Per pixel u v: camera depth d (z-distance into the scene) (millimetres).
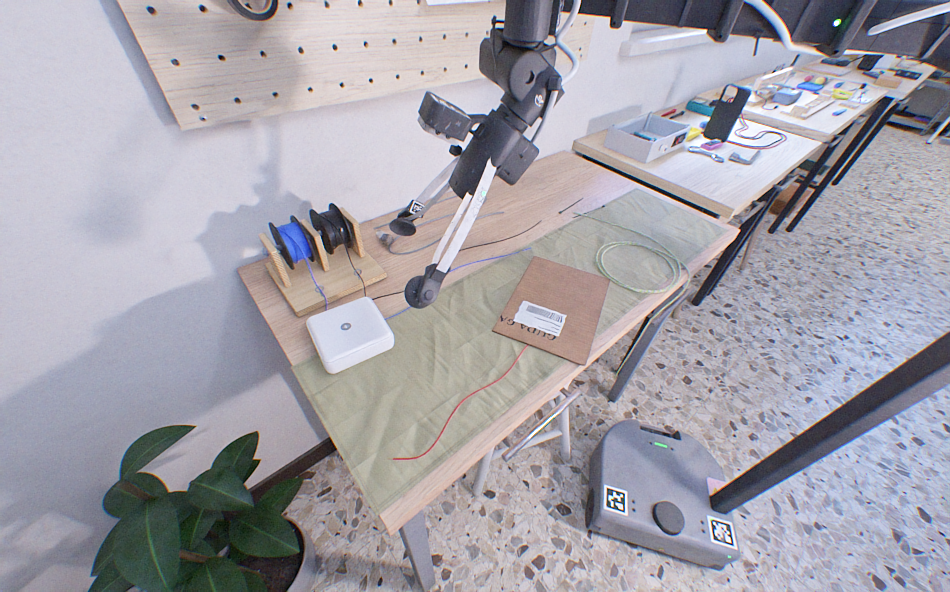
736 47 1492
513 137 398
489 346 549
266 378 833
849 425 627
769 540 1050
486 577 954
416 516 516
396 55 603
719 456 1219
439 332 563
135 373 635
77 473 666
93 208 482
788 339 1614
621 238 773
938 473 1217
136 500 587
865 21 336
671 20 374
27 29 374
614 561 994
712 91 1510
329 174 666
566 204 865
